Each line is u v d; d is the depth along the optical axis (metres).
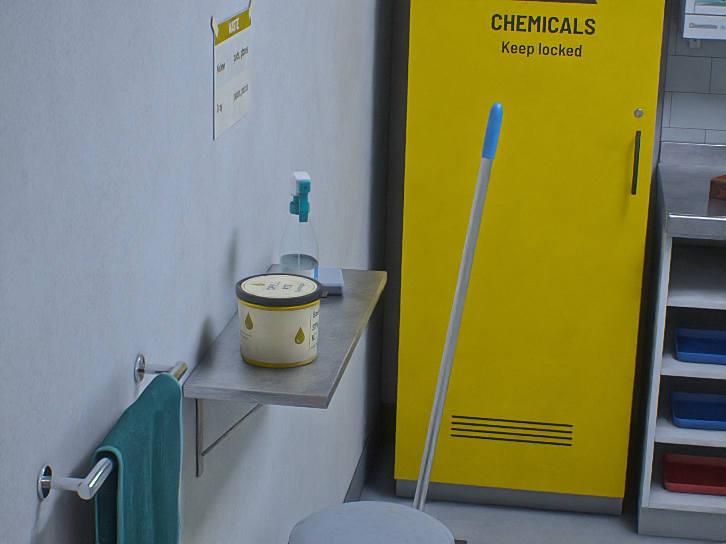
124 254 1.830
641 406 4.249
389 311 4.439
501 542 3.918
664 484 4.005
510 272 3.874
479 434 4.013
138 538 1.731
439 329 3.947
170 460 1.848
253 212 2.549
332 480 3.656
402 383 4.005
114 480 1.691
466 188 3.829
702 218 3.615
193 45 2.084
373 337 4.248
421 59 3.753
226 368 2.213
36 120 1.501
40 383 1.565
